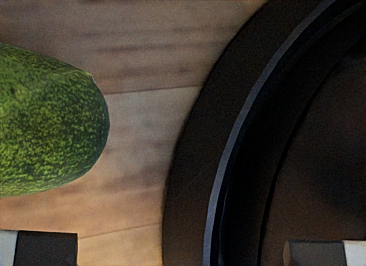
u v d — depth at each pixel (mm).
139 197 320
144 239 326
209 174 311
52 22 284
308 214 300
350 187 293
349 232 291
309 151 304
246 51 319
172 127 322
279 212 308
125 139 311
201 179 313
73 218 306
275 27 319
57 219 303
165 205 325
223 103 315
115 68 302
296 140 309
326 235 296
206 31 320
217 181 310
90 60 296
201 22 318
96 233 313
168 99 318
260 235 314
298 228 302
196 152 316
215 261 323
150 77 311
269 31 320
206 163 313
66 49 290
